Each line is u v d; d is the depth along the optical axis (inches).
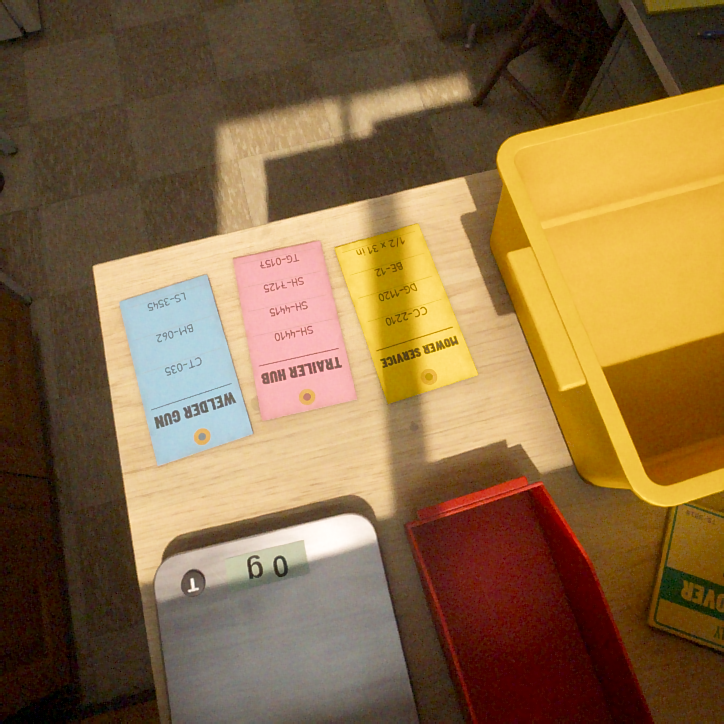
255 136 68.11
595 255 19.64
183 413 18.11
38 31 72.93
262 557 16.27
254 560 16.24
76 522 55.26
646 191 20.00
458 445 17.91
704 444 17.70
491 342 18.89
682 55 35.49
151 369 18.53
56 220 64.87
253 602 15.93
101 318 19.16
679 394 18.22
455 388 18.44
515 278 14.64
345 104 69.45
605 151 16.89
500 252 18.70
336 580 16.10
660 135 16.92
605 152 16.95
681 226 19.97
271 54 71.70
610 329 18.86
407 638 16.31
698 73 35.08
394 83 70.37
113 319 19.14
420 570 15.50
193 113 69.10
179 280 19.55
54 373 59.62
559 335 14.07
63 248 63.84
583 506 17.37
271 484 17.57
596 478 16.06
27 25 69.73
